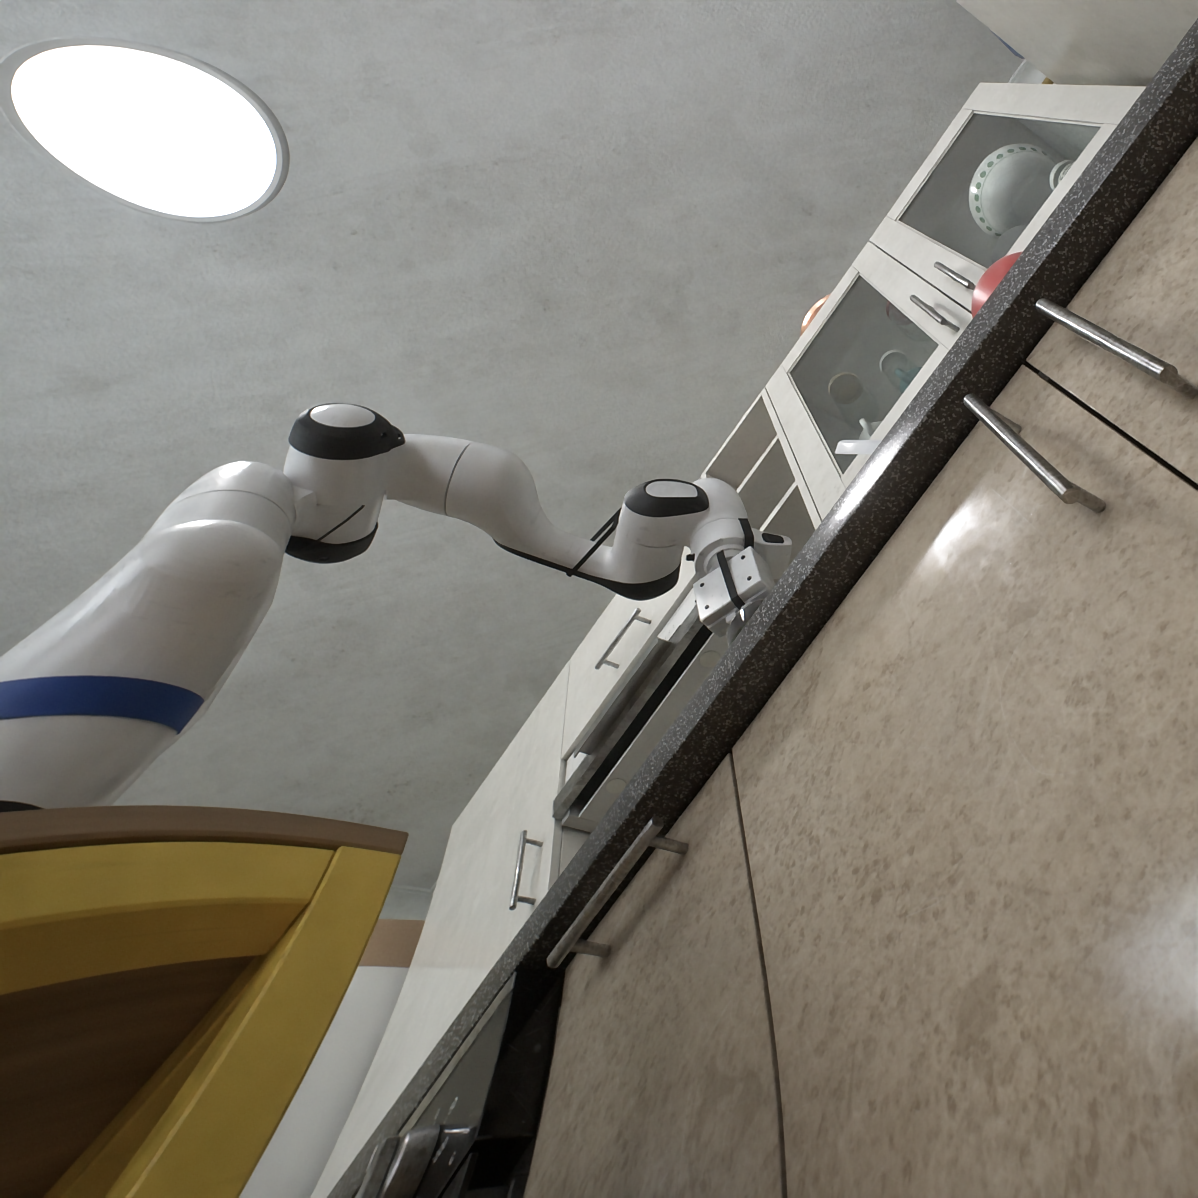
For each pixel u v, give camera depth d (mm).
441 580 2648
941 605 627
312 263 2248
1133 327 614
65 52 1983
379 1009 1890
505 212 2329
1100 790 442
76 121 2021
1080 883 423
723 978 609
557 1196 650
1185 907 377
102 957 466
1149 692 448
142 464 2319
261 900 480
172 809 495
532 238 2370
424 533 2582
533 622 2780
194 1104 424
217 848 489
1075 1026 391
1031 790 477
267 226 2193
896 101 2498
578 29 2221
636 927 740
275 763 2718
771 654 749
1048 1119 384
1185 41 683
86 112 2018
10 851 469
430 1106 784
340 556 1091
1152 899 390
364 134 2177
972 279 1454
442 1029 1620
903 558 699
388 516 2535
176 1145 417
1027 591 561
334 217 2224
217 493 928
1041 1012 406
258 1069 435
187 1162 415
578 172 2341
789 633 746
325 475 1035
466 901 1877
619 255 2446
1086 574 527
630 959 721
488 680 2811
